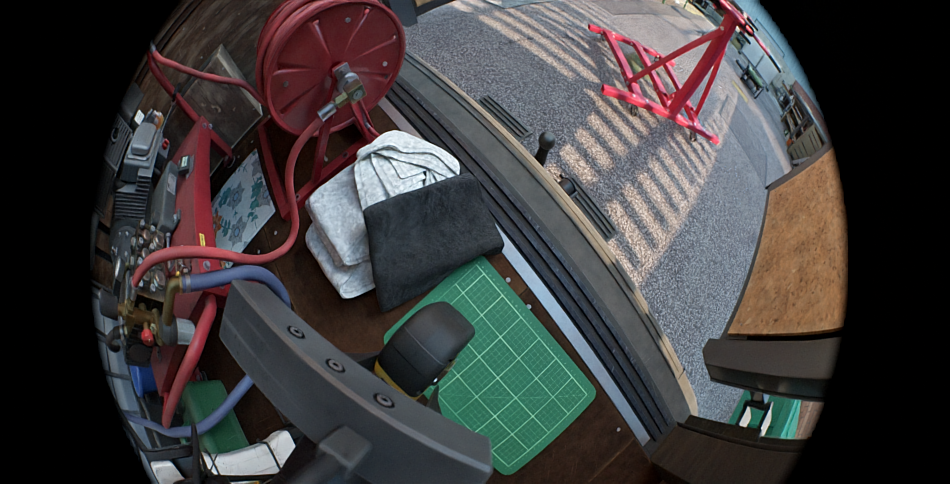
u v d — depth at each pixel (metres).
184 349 0.277
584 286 0.515
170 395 0.179
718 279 1.052
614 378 0.476
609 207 1.139
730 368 0.354
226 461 0.160
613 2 1.761
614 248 1.096
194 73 0.239
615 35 1.336
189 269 0.272
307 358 0.077
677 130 1.273
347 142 0.583
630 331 0.558
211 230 0.357
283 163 0.579
